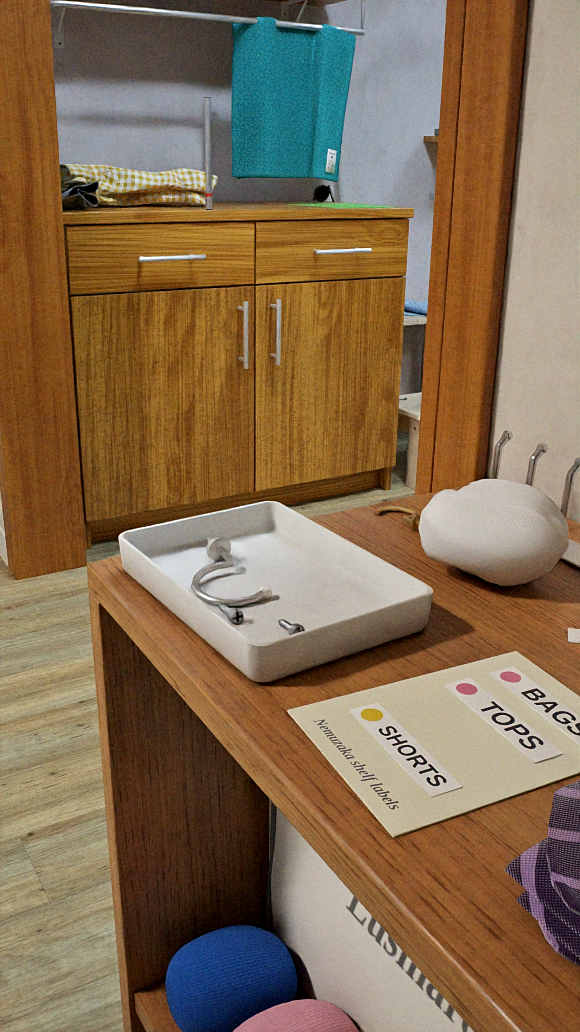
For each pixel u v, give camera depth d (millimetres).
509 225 616
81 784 1454
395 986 512
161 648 434
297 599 472
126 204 2263
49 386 2036
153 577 469
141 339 2195
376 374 2592
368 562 485
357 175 2854
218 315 2279
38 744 1551
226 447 2415
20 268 1921
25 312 1956
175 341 2242
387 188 2925
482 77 596
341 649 419
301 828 335
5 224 1876
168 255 2161
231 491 2468
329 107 2440
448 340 673
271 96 2357
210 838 616
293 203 2599
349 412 2586
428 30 2815
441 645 438
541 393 618
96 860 1296
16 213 1880
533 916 273
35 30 1784
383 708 384
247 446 2448
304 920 593
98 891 1241
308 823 330
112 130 2426
